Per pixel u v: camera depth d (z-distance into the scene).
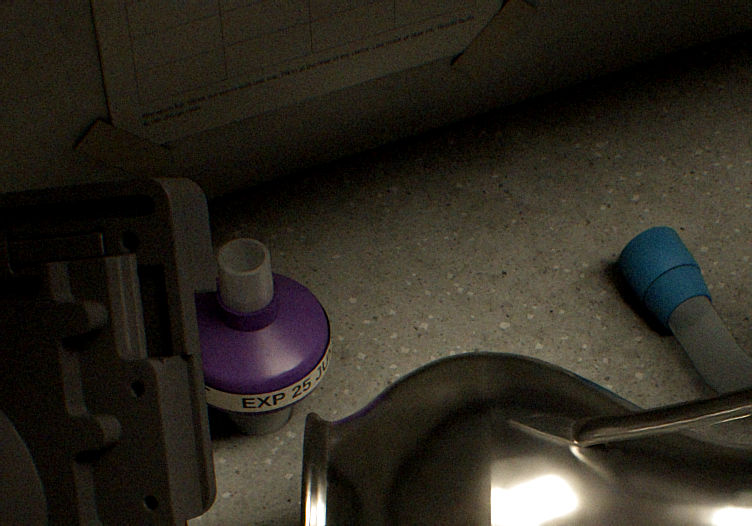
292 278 0.968
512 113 1.036
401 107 1.004
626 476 0.748
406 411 0.753
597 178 1.012
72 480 0.370
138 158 0.950
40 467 0.372
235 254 0.975
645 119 1.037
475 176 1.010
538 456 0.735
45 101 0.903
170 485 0.370
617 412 0.767
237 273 0.869
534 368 0.769
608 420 0.741
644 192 1.008
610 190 1.008
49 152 0.926
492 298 0.965
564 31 1.015
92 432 0.367
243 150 0.978
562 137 1.027
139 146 0.945
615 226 0.994
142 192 0.376
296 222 0.988
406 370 0.938
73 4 0.872
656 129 1.033
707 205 1.004
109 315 0.369
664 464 0.761
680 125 1.035
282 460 0.907
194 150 0.964
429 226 0.990
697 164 1.020
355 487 0.749
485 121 1.032
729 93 1.050
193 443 0.381
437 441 0.738
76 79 0.902
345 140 1.004
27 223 0.386
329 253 0.978
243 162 0.984
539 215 0.997
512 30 0.996
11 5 0.858
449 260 0.978
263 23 0.924
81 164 0.940
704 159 1.022
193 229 0.384
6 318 0.369
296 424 0.919
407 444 0.742
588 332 0.955
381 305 0.960
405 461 0.739
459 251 0.981
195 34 0.911
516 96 1.034
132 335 0.373
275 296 0.862
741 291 0.973
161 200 0.375
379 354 0.943
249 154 0.982
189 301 0.379
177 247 0.376
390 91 0.993
